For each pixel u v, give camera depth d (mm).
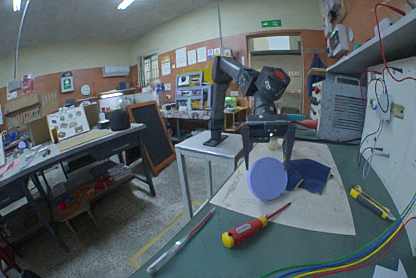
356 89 465
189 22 2610
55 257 560
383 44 165
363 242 134
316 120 688
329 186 317
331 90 544
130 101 3943
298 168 410
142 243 973
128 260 796
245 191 358
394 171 197
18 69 1197
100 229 1035
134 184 1798
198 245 222
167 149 2325
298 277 133
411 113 128
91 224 1066
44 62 1787
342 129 560
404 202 119
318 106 673
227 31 2309
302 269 143
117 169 1627
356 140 525
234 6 2054
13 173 386
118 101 3591
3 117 1070
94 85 3145
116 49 3421
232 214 290
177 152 834
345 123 545
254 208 298
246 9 1978
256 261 181
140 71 3640
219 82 638
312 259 155
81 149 851
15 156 608
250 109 2687
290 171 385
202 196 1570
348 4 481
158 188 1726
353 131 526
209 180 1162
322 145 581
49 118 956
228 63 502
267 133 335
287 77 309
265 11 1838
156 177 1966
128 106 1782
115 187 1458
